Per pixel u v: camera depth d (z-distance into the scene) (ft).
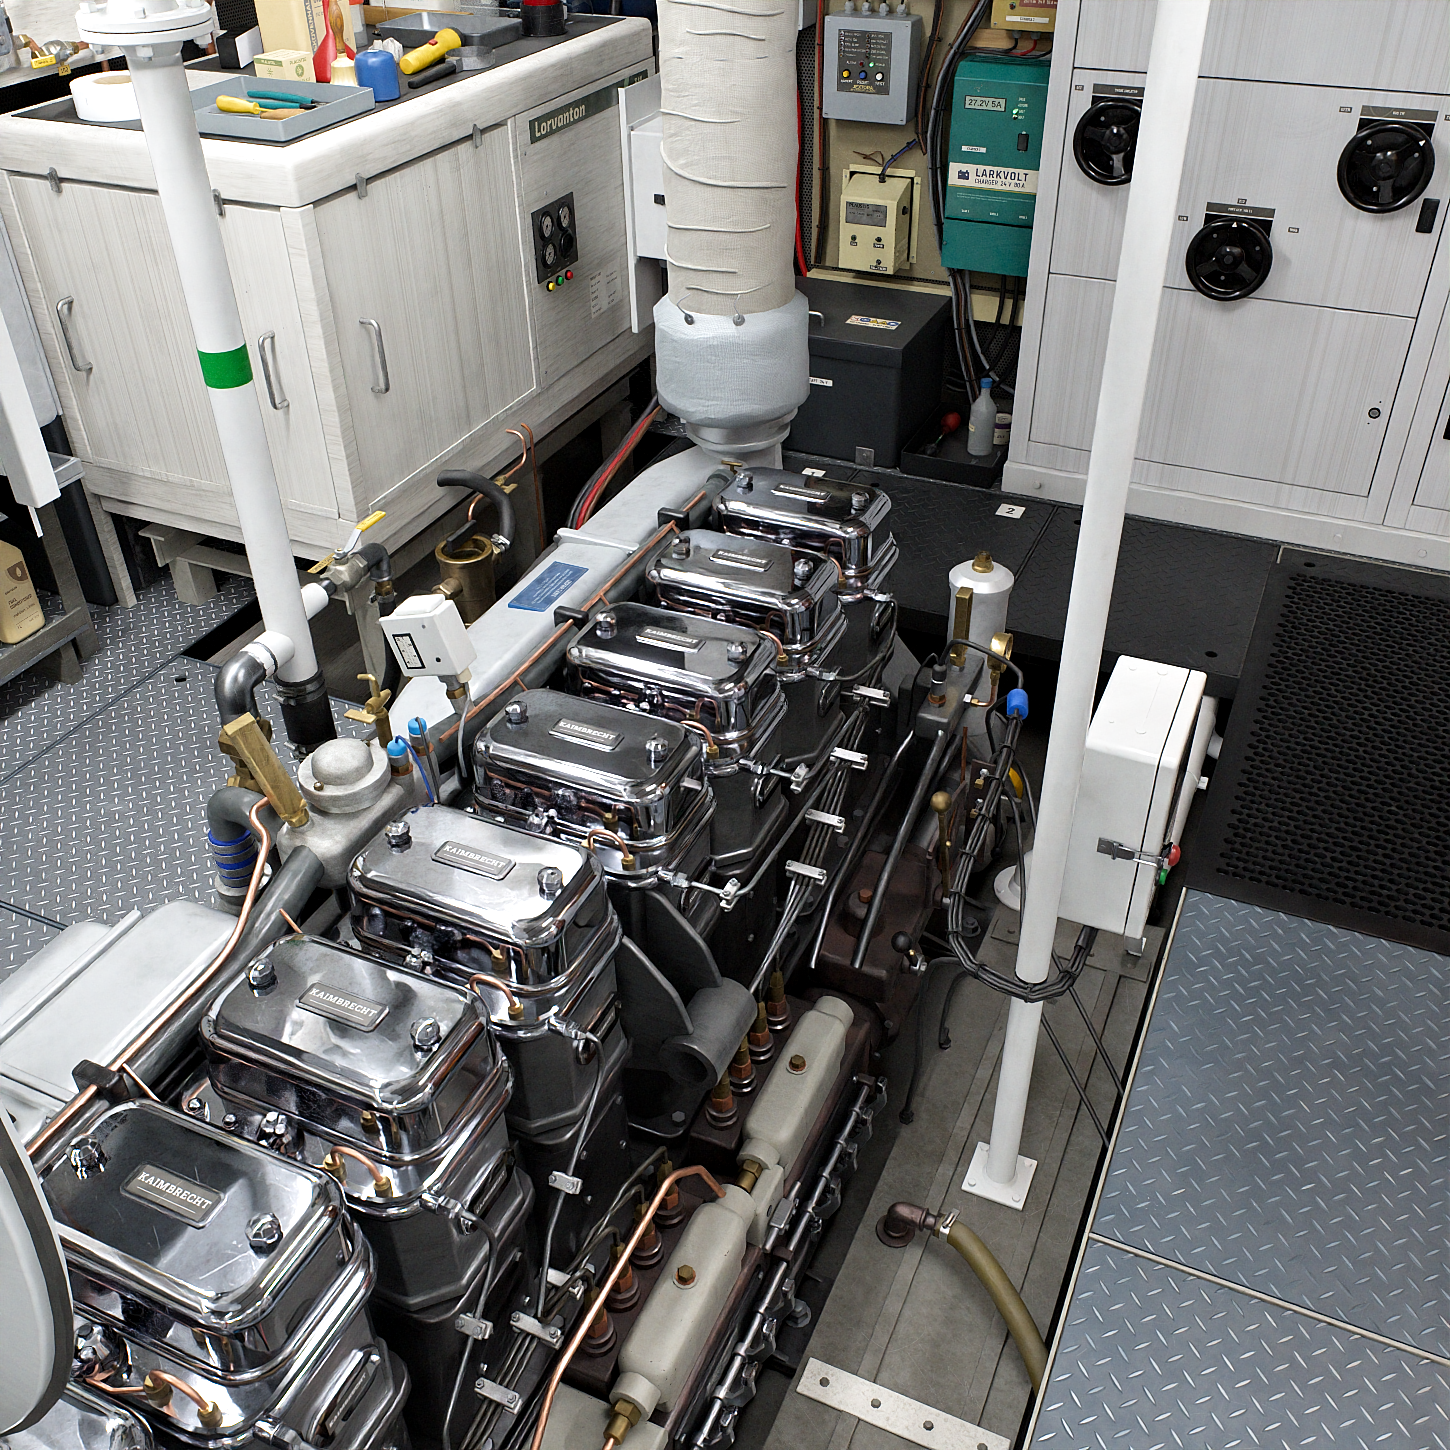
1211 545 10.852
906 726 8.172
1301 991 7.136
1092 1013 7.665
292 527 9.043
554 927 5.171
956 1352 6.126
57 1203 4.212
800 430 12.121
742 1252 5.764
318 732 7.032
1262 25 9.126
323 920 5.869
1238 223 9.648
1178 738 5.470
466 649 6.196
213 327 5.817
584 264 10.550
